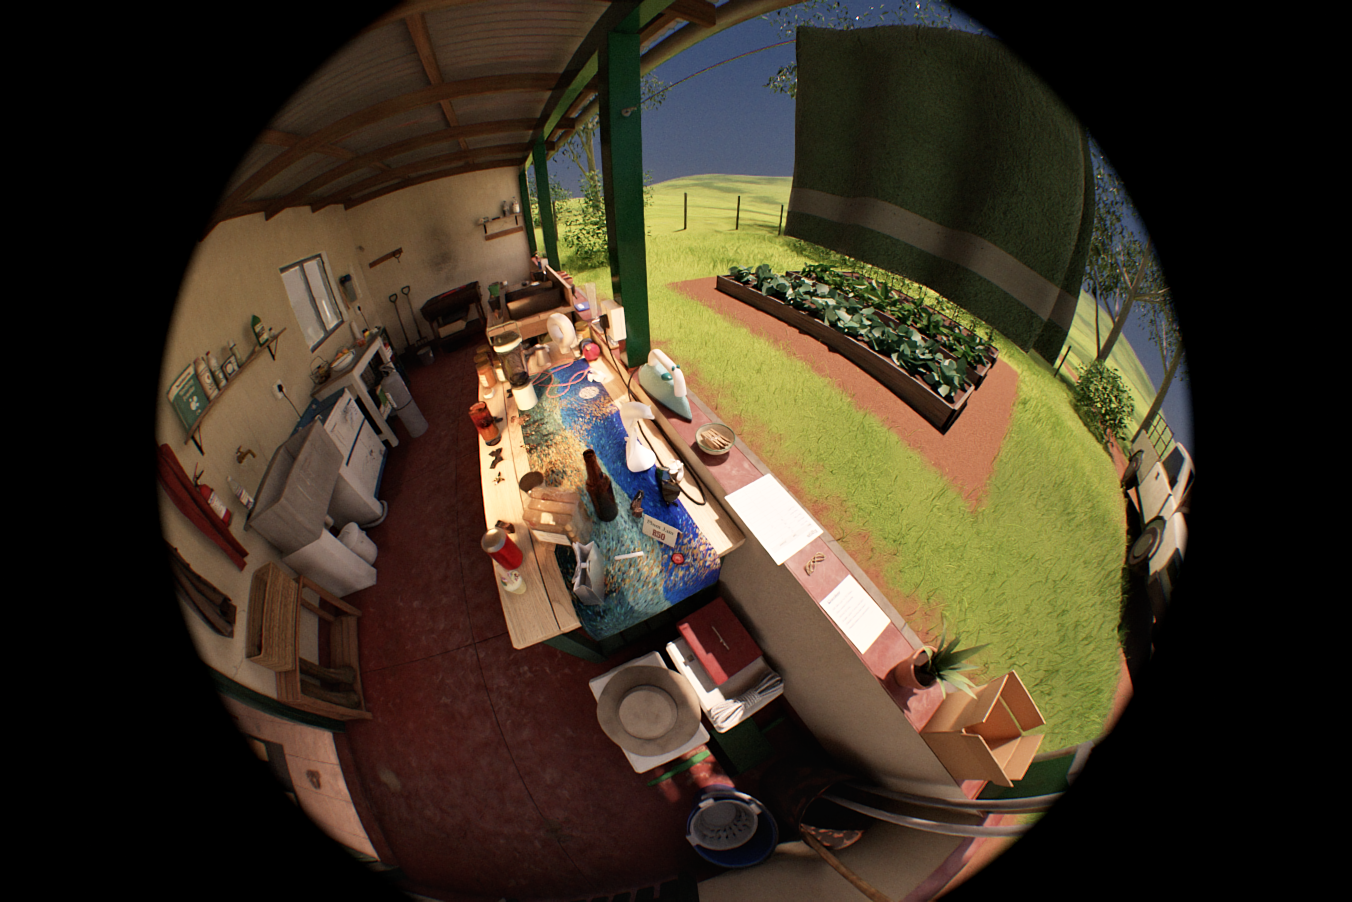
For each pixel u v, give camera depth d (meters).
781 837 0.440
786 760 0.729
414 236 2.355
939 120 0.096
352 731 0.489
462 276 3.101
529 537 0.721
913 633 1.079
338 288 1.646
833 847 0.243
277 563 0.612
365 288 2.260
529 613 0.581
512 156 2.367
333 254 1.436
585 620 0.580
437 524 1.559
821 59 0.129
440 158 1.472
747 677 0.813
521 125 1.246
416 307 2.954
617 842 0.494
